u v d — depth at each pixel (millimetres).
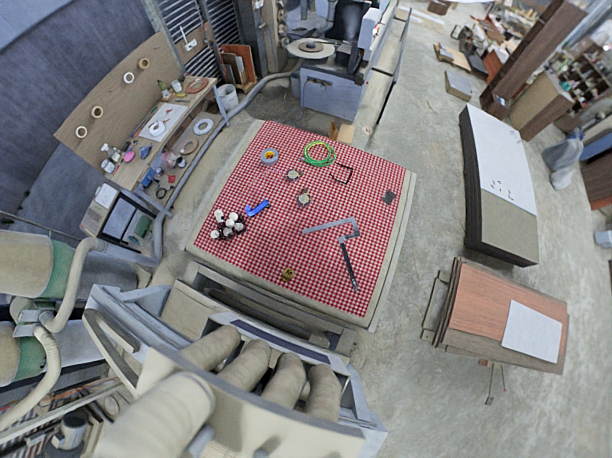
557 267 2275
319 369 752
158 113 1968
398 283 2276
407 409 1798
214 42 2379
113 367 573
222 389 403
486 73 3510
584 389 1579
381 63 3561
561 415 1503
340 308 1359
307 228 1519
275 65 3027
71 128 1204
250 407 385
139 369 1878
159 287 1359
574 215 2600
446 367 1939
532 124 2736
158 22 1468
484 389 1793
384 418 1776
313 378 701
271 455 342
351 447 350
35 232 2379
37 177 2774
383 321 2148
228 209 1564
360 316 1341
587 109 2370
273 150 1670
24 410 657
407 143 2882
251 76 2983
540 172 2884
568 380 1667
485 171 2288
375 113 3053
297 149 1731
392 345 2060
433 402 1803
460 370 1912
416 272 2313
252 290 1485
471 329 1575
